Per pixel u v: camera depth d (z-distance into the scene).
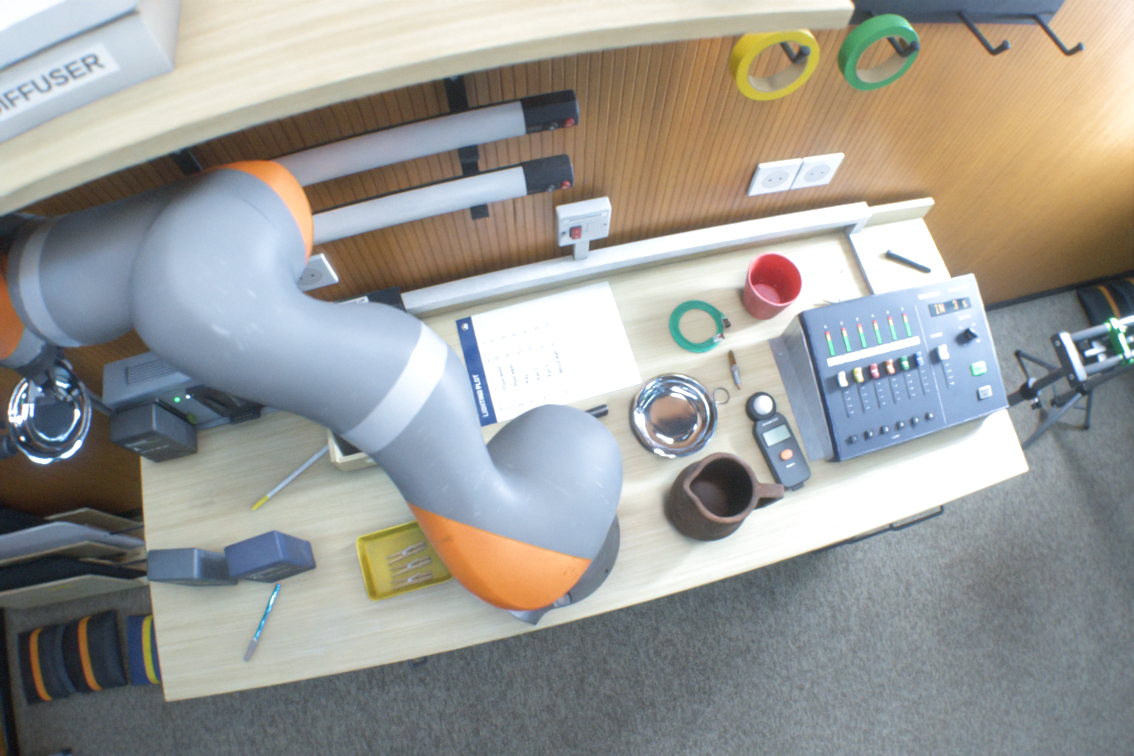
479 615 1.040
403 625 1.029
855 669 1.866
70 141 0.367
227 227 0.467
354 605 1.034
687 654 1.873
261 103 0.380
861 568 1.968
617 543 1.066
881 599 1.938
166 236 0.441
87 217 0.509
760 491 0.949
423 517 0.642
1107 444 2.134
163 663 0.979
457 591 1.051
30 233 0.506
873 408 1.109
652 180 1.031
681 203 1.117
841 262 1.277
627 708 1.817
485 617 1.039
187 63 0.389
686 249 1.178
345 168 0.691
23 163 0.361
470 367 1.174
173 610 1.010
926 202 1.268
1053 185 1.378
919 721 1.814
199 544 1.050
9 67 0.320
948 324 1.142
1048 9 0.756
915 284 1.271
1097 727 1.796
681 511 0.996
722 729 1.803
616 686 1.836
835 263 1.276
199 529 1.058
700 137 0.951
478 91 0.753
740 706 1.826
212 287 0.451
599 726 1.797
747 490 0.986
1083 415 2.168
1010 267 1.888
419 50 0.393
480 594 0.678
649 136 0.922
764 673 1.859
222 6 0.409
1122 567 1.982
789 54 0.684
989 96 0.982
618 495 0.727
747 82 0.740
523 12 0.407
